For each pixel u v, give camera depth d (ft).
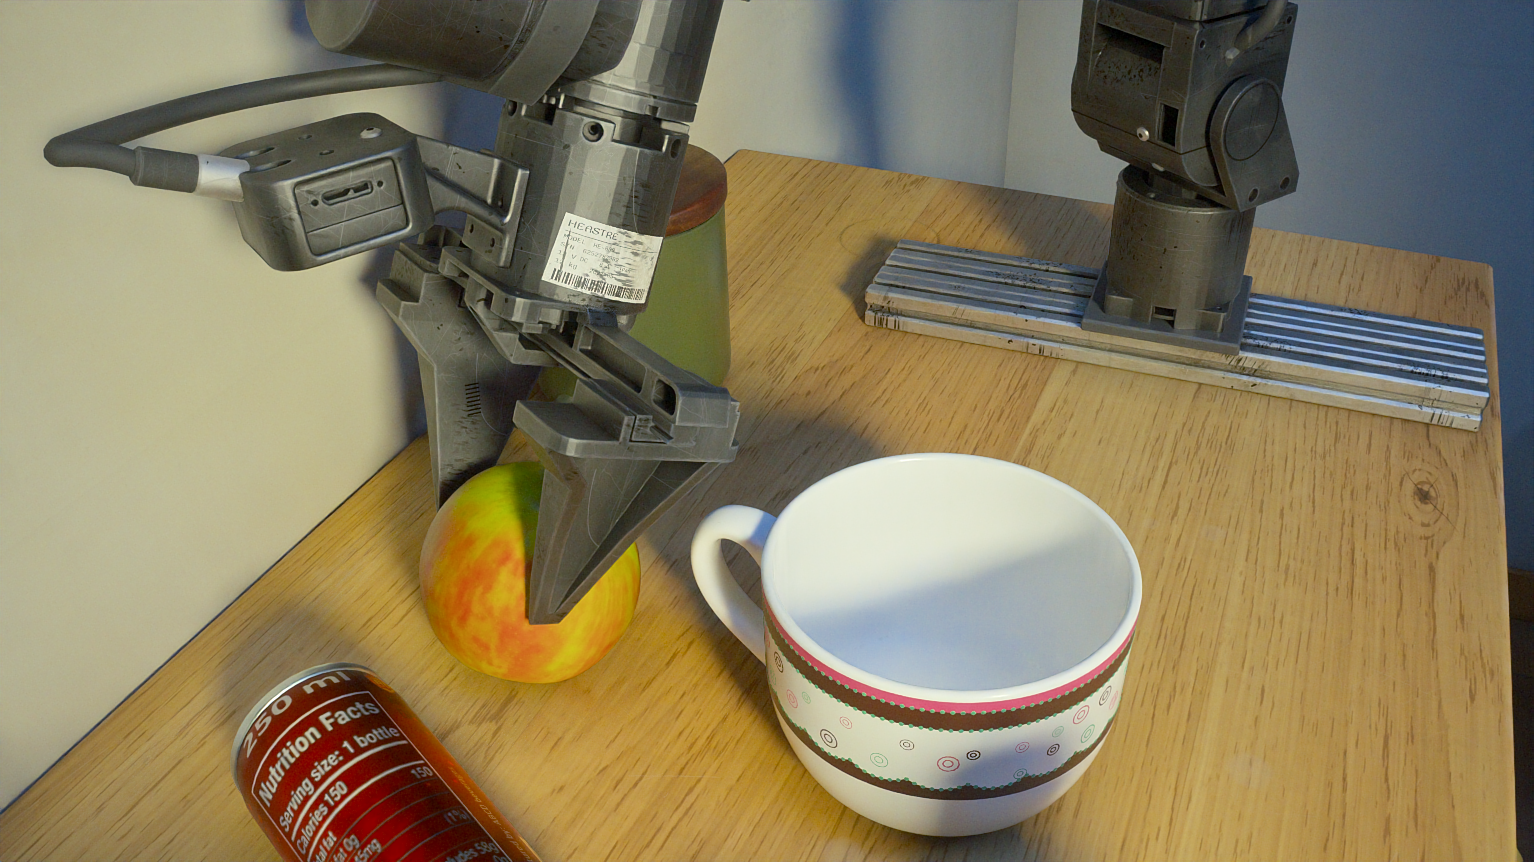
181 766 1.407
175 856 1.309
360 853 1.115
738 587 1.442
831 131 3.297
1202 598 1.589
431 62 1.154
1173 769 1.372
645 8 1.212
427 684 1.503
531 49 1.162
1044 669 1.444
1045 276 2.132
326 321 1.701
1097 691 1.180
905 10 3.644
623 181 1.263
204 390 1.527
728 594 1.426
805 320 2.168
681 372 1.206
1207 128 1.718
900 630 1.504
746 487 1.797
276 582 1.656
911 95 3.860
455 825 1.127
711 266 1.839
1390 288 2.212
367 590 1.640
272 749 1.214
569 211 1.259
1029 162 5.172
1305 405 1.927
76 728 1.448
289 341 1.644
